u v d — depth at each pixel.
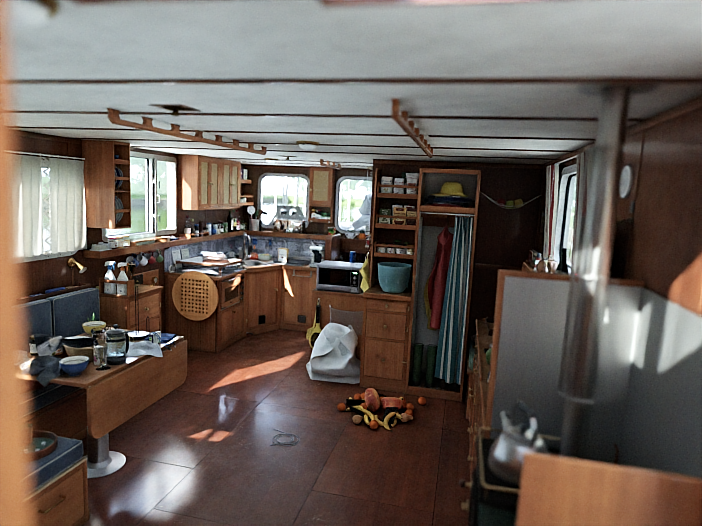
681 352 1.348
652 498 1.164
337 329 4.630
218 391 4.218
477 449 1.647
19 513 0.450
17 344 0.434
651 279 1.633
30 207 3.470
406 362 4.331
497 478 1.481
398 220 4.474
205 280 5.015
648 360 1.572
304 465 3.147
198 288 5.045
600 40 0.962
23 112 2.402
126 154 4.090
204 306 5.056
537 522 1.233
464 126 2.212
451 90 1.477
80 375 2.560
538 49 1.037
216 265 5.172
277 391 4.276
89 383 2.478
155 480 2.914
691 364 1.285
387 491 2.914
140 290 4.262
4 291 0.418
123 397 2.706
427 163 4.486
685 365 1.318
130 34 1.068
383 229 4.660
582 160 2.396
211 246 6.123
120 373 2.670
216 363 4.880
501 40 0.990
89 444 2.977
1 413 0.424
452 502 2.838
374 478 3.040
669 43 0.960
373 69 1.271
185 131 2.917
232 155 5.058
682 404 1.318
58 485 2.330
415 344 4.343
